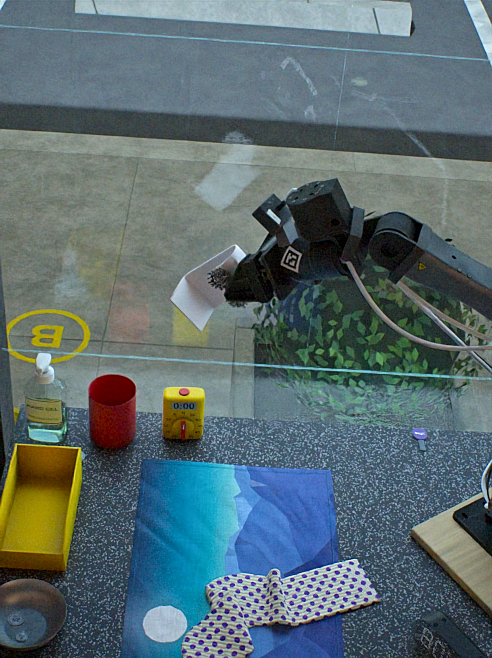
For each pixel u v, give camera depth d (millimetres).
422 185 4419
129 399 1822
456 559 1638
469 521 1689
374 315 2193
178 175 4344
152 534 1656
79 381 3298
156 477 1754
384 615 1564
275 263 1470
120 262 3824
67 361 3370
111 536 1649
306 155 4553
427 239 1390
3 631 1489
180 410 1787
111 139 4548
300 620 1540
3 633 1486
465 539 1671
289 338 2339
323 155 4564
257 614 1543
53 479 1730
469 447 1864
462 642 1457
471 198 4363
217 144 4577
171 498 1719
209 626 1514
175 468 1773
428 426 2580
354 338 2230
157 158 4444
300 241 1460
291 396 2633
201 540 1654
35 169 4305
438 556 1642
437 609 1579
